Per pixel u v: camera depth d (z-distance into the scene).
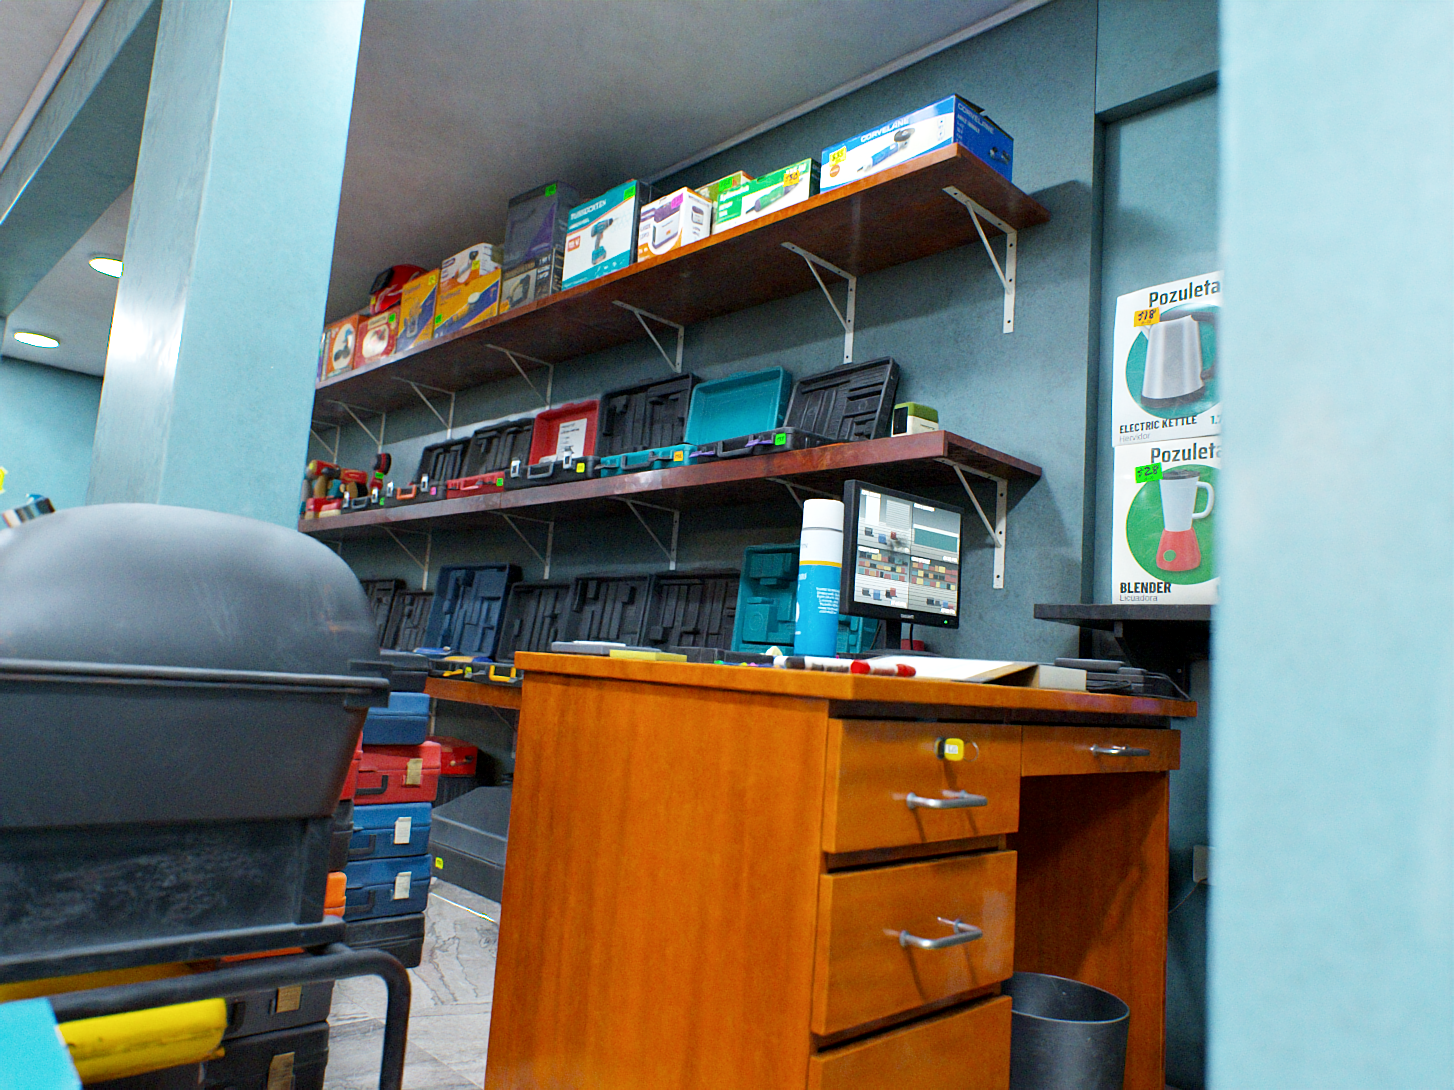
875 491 1.950
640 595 3.201
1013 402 2.359
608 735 1.349
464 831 3.197
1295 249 0.488
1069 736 1.431
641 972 1.239
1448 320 0.438
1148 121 2.280
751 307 3.056
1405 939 0.418
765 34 2.682
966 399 2.454
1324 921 0.439
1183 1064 1.952
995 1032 1.265
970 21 2.570
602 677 1.378
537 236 3.307
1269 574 0.475
